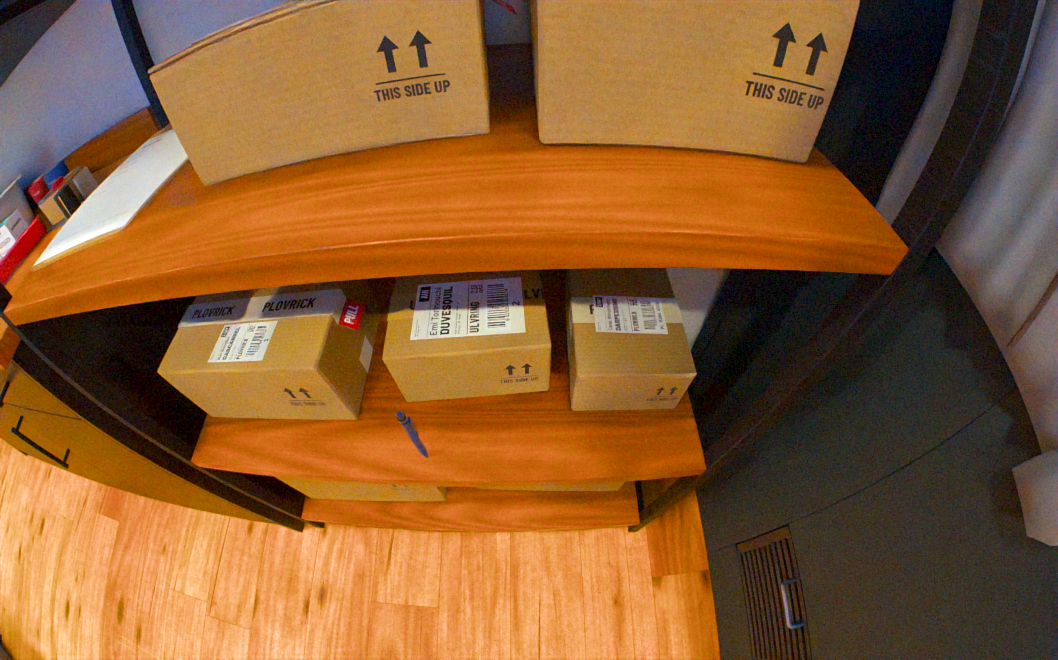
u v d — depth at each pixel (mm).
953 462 247
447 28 189
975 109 94
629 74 191
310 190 221
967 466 226
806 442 525
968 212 188
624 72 191
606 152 228
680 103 203
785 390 324
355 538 931
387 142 246
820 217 186
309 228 195
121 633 664
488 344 491
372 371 617
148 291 199
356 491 800
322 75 201
